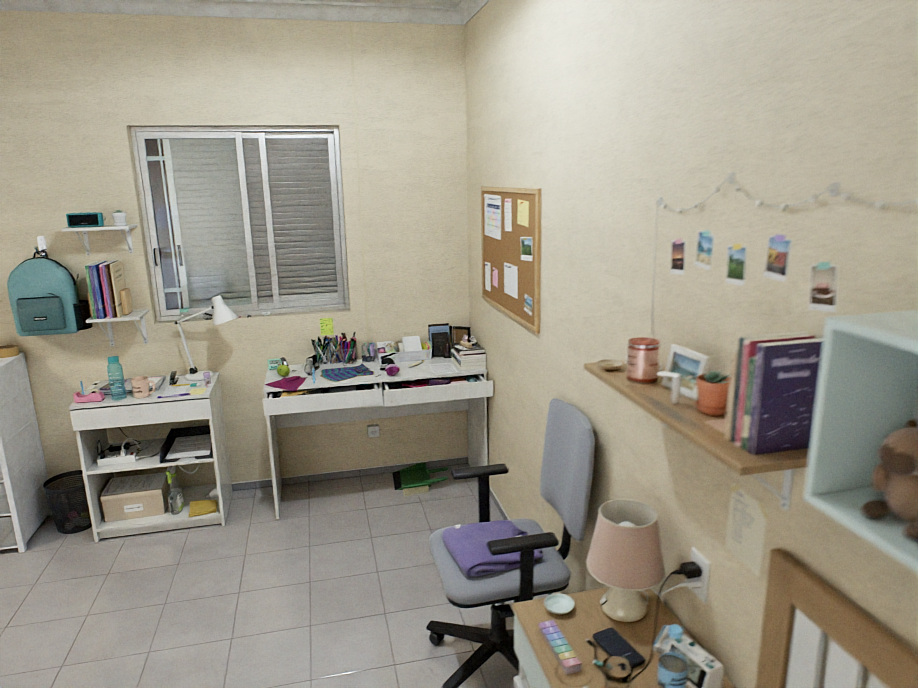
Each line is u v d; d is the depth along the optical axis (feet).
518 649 6.122
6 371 10.763
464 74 12.054
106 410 10.604
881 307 3.574
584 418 7.489
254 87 11.312
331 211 12.491
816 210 3.980
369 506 12.203
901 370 3.318
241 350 12.322
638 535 5.575
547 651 5.530
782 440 4.009
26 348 11.472
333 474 13.301
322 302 12.817
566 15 7.408
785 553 4.399
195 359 12.170
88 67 10.687
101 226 10.921
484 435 12.318
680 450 5.712
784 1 4.111
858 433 3.352
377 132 11.948
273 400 10.876
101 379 11.877
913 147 3.316
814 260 4.025
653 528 5.643
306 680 7.996
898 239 3.440
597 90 6.779
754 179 4.509
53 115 10.735
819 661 4.128
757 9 4.355
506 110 9.825
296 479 13.147
